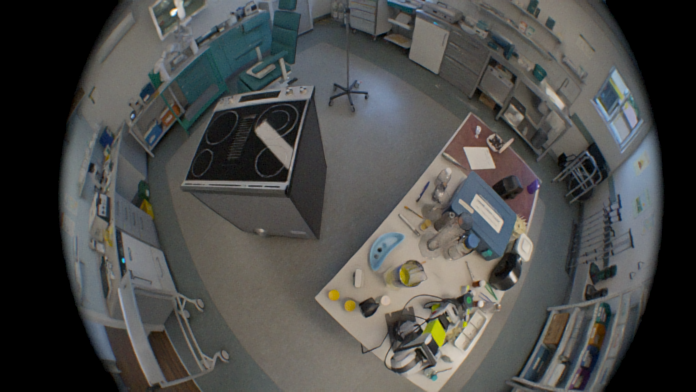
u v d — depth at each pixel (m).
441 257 0.877
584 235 1.542
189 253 1.538
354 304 0.740
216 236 1.641
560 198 1.952
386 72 2.636
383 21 2.743
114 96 0.844
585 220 1.640
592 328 0.491
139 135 1.770
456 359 0.676
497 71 1.894
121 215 0.877
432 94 2.487
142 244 1.097
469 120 1.233
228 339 1.262
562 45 1.037
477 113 2.416
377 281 0.832
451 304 0.585
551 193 1.974
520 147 2.242
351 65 2.685
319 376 1.224
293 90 1.121
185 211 1.715
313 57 2.791
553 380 0.574
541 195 1.951
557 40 1.059
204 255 1.553
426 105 2.382
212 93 2.222
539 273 1.553
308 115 1.094
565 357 0.664
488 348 1.289
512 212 0.839
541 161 2.186
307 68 2.652
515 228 0.893
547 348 1.049
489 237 0.786
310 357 1.293
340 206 1.817
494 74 1.961
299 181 1.020
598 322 0.464
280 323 1.393
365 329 0.748
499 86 2.020
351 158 2.015
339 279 0.831
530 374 0.942
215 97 2.278
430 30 2.153
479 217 0.825
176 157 2.009
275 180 0.875
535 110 2.105
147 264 1.039
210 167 0.896
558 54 1.191
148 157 2.027
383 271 0.850
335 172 1.949
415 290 0.818
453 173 1.055
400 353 0.447
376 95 2.407
